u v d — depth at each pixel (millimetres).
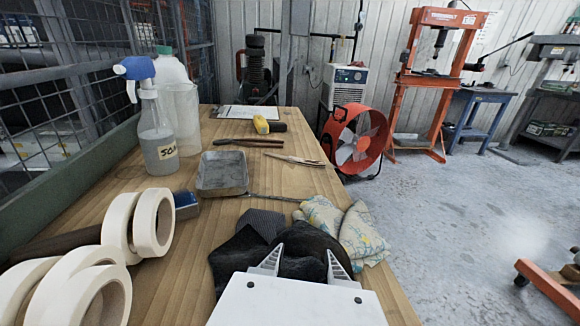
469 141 3743
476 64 2530
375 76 3037
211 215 504
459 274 1506
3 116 1014
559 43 2736
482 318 1274
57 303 225
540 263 1646
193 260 403
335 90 2531
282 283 194
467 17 2380
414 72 2728
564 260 1691
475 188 2473
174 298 345
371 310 175
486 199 2303
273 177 657
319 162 728
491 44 3058
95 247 288
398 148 3066
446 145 3532
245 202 551
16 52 624
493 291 1421
